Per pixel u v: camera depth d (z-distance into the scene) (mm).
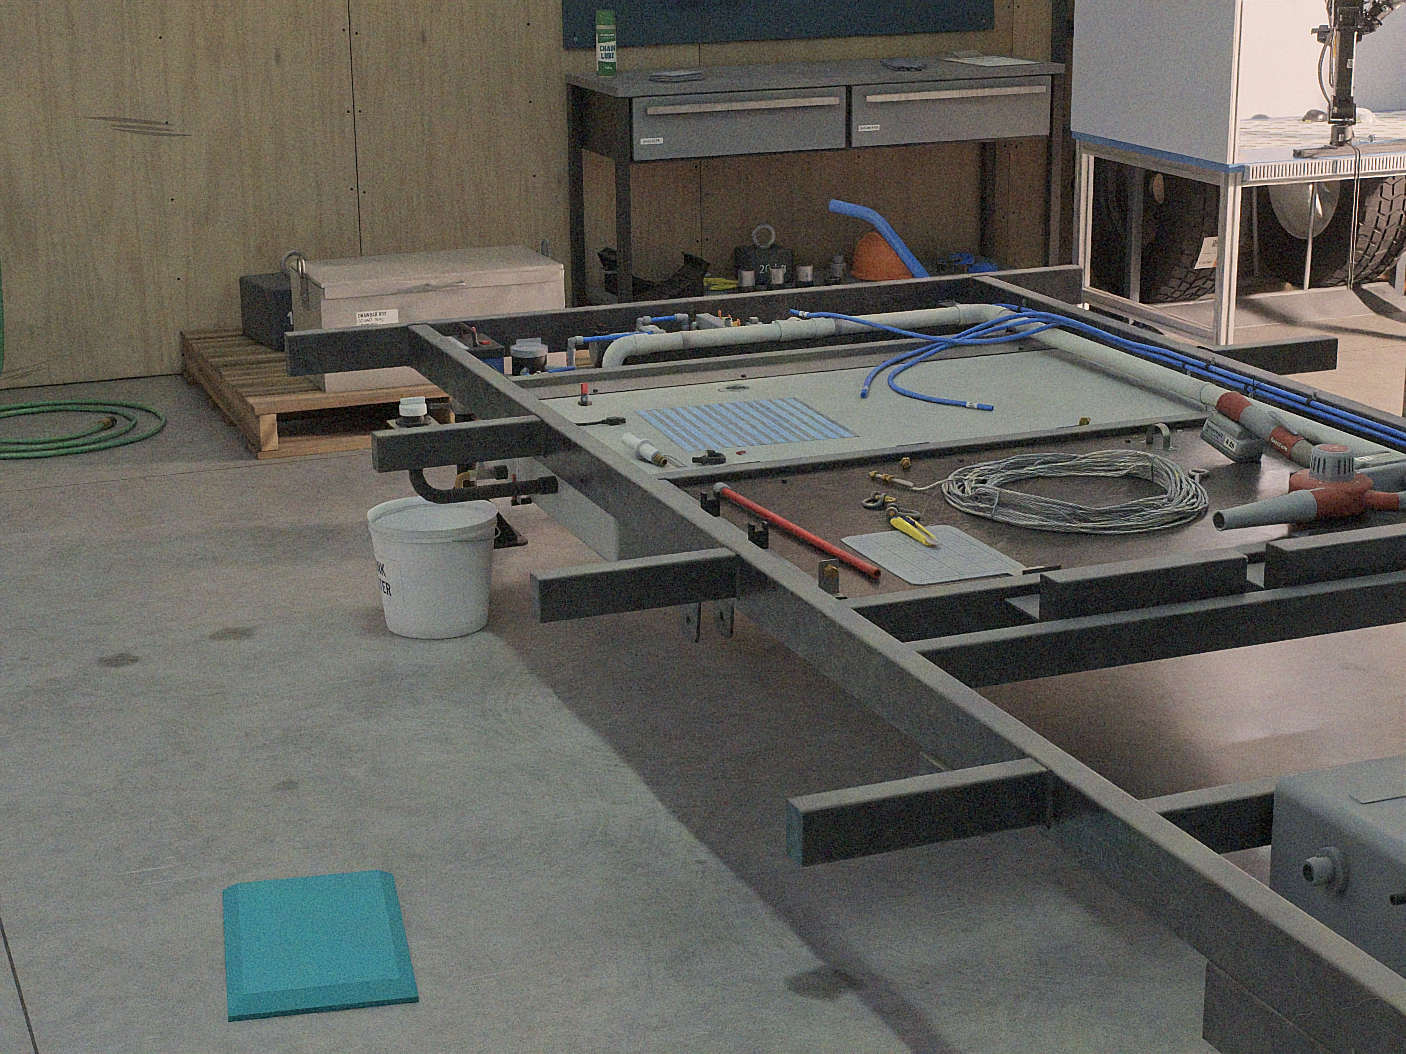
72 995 3636
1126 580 3787
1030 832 4183
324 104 7720
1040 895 3937
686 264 7982
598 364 5780
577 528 4856
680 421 5119
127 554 5849
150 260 7644
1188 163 7159
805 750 4564
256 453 6716
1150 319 7488
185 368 7735
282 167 7723
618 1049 3457
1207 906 2700
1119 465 4631
